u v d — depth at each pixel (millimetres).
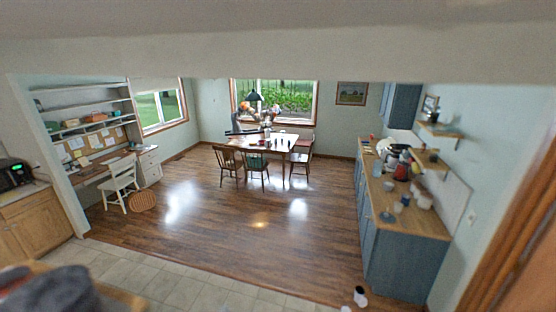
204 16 867
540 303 1331
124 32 1341
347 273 2446
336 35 1191
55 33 1393
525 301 1343
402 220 1950
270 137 4562
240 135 4684
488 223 1401
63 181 2619
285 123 5379
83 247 2783
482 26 1013
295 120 5429
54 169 2521
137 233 3012
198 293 2232
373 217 2036
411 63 1145
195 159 5304
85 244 2829
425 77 1151
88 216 3342
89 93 3390
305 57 1278
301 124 5250
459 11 776
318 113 5068
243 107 4290
